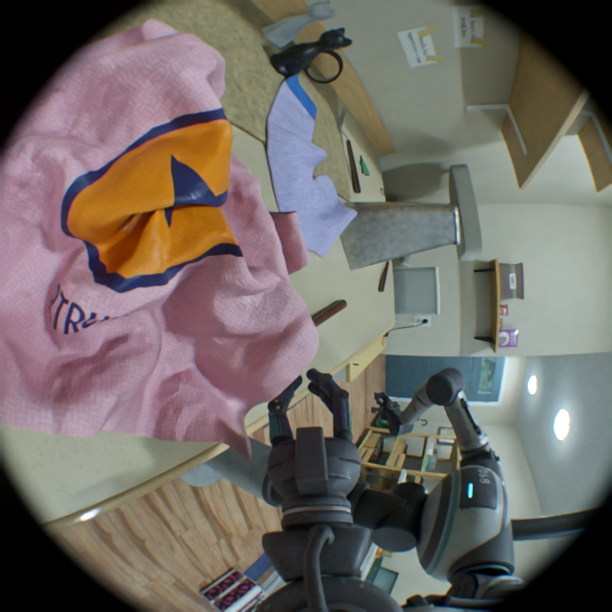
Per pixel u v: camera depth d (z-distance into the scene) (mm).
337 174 380
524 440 2107
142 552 466
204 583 636
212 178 90
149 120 69
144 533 520
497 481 257
